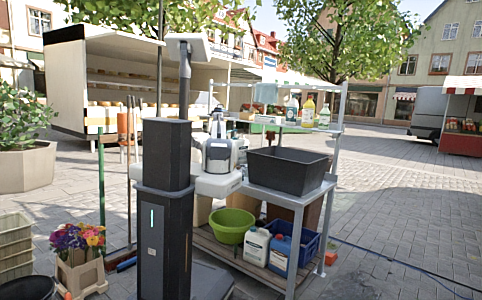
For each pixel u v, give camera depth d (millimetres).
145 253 1328
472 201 4377
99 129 1918
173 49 1366
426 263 2481
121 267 2056
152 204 1265
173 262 1291
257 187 1820
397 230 3122
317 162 1738
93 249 1733
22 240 1427
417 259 2537
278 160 1722
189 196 1308
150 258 1320
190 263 1404
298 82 10492
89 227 1844
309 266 1990
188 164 1307
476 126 9217
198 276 1681
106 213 3032
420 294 2058
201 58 1368
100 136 1915
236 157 2344
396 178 5506
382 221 3340
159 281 1318
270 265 1913
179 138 1217
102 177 1988
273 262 1892
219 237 2210
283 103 14733
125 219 2930
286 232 2341
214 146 1375
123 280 1974
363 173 5733
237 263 1967
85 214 2981
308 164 1597
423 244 2833
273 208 2636
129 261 2111
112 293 1840
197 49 1332
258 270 1902
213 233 2381
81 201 3305
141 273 1359
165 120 1225
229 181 1333
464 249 2795
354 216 3444
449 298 2040
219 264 2249
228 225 2455
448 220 3521
